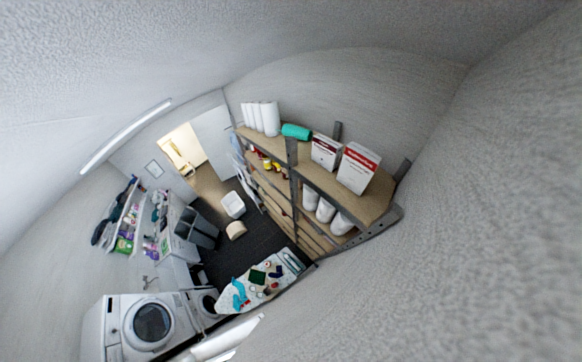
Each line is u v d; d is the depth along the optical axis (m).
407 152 0.353
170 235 1.211
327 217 0.612
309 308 0.240
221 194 2.776
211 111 1.593
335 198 0.420
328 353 0.055
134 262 0.517
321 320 0.143
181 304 0.577
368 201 0.402
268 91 0.797
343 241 0.614
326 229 0.670
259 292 0.869
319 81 0.457
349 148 0.332
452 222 0.056
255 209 2.482
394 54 0.131
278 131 0.715
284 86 0.648
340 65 0.308
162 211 1.411
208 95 1.399
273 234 2.146
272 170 0.987
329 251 0.866
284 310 0.357
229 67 0.412
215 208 2.523
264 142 0.685
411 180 0.284
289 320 0.227
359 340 0.052
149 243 0.863
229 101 1.591
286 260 1.046
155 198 1.365
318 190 0.467
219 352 0.205
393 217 0.230
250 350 0.122
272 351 0.100
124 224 0.598
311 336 0.107
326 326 0.115
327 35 0.155
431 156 0.179
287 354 0.080
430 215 0.108
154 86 0.160
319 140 0.440
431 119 0.184
